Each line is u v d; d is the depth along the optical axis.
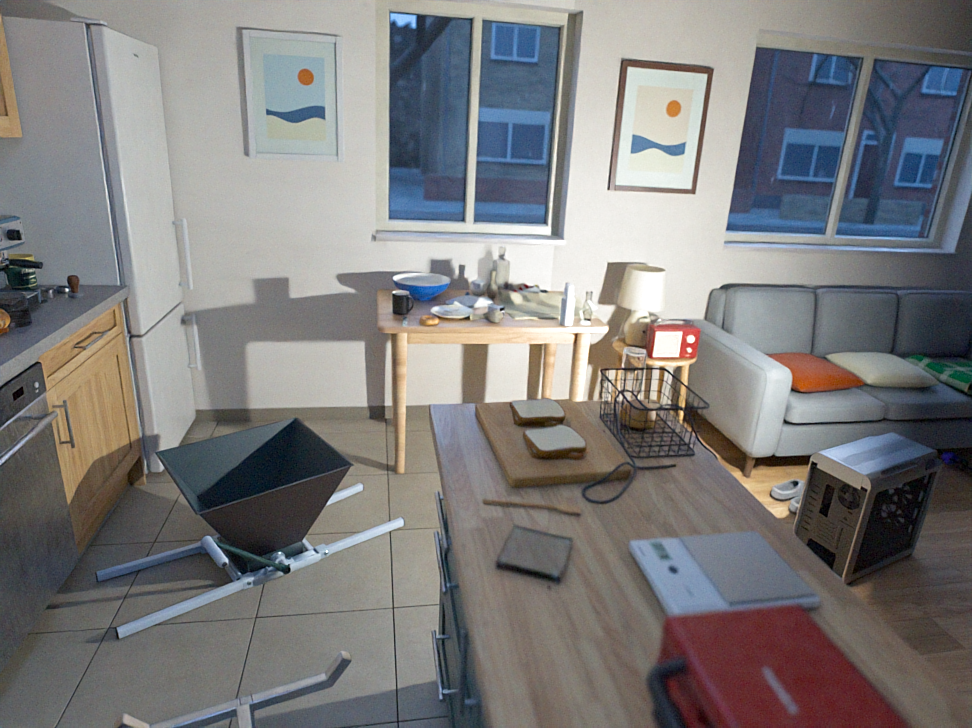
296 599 2.133
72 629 1.943
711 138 3.343
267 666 1.857
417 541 2.482
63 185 2.330
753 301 3.426
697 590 0.912
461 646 0.953
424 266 3.298
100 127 2.300
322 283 3.233
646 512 1.143
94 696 1.721
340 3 2.828
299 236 3.135
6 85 2.136
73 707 1.684
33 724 1.629
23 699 1.698
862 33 3.299
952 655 2.043
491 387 3.598
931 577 2.428
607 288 3.523
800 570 1.003
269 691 1.397
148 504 2.607
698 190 3.427
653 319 3.638
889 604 2.267
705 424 3.692
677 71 3.174
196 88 2.837
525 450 1.300
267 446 2.492
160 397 2.763
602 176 3.308
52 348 1.960
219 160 2.954
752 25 3.184
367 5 2.850
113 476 2.410
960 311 3.690
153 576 2.195
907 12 3.304
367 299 3.302
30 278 2.310
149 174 2.637
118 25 2.702
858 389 3.197
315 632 1.997
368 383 3.458
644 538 1.066
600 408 1.516
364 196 3.127
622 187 3.321
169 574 2.210
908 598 2.303
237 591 2.152
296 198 3.073
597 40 3.077
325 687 1.441
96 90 2.258
